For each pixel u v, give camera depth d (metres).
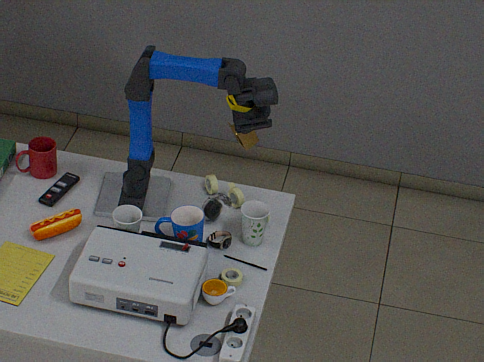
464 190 4.439
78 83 4.533
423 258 4.149
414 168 4.437
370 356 3.726
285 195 3.174
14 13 4.391
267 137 4.498
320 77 4.274
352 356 3.717
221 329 2.648
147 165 2.991
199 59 2.810
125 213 2.926
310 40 4.185
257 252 2.968
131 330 2.701
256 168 4.522
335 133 4.416
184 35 4.289
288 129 4.453
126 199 3.067
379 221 4.306
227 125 4.504
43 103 4.634
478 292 4.018
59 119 4.656
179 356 2.632
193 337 2.698
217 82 2.796
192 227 2.865
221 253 2.954
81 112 4.620
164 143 4.614
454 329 3.855
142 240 2.823
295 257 4.101
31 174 3.156
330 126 4.401
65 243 2.939
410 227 4.291
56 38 4.422
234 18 4.197
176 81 4.426
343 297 3.947
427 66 4.145
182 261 2.770
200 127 4.538
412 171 4.448
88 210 3.056
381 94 4.262
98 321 2.717
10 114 4.696
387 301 3.946
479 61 4.085
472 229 4.308
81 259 2.749
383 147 4.408
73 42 4.416
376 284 4.014
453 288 4.026
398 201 4.417
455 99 4.205
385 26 4.082
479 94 4.170
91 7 4.299
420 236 4.251
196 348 2.667
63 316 2.722
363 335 3.801
